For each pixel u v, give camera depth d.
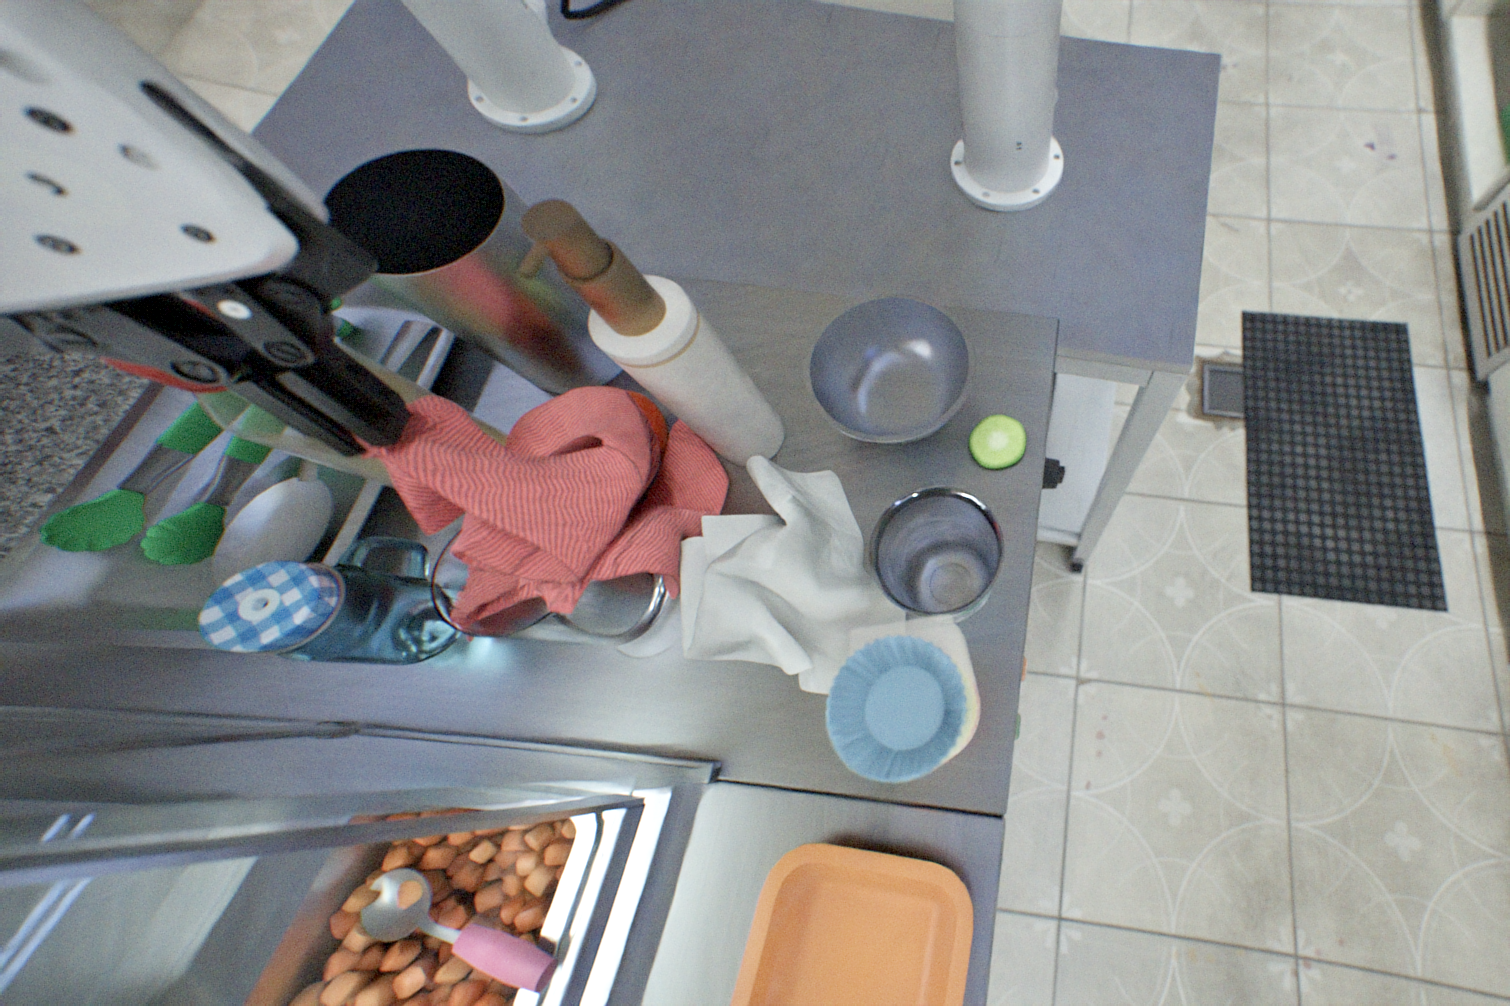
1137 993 1.090
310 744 0.356
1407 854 1.165
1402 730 1.239
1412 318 1.577
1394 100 1.835
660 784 0.377
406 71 0.673
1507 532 1.380
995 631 0.409
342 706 0.394
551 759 0.371
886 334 0.467
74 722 0.382
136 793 0.305
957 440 0.458
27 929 0.408
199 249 0.214
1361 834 1.175
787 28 0.708
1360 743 1.230
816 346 0.429
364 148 0.637
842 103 0.670
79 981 0.431
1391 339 1.550
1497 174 1.594
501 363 0.434
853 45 0.700
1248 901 1.136
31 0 0.190
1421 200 1.707
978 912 0.355
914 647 0.267
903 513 0.352
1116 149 0.649
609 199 0.623
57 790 0.286
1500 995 1.099
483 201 0.409
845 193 0.628
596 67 0.683
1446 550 1.368
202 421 0.436
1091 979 1.096
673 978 0.345
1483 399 1.497
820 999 0.339
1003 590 0.419
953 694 0.266
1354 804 1.193
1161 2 1.983
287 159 0.630
